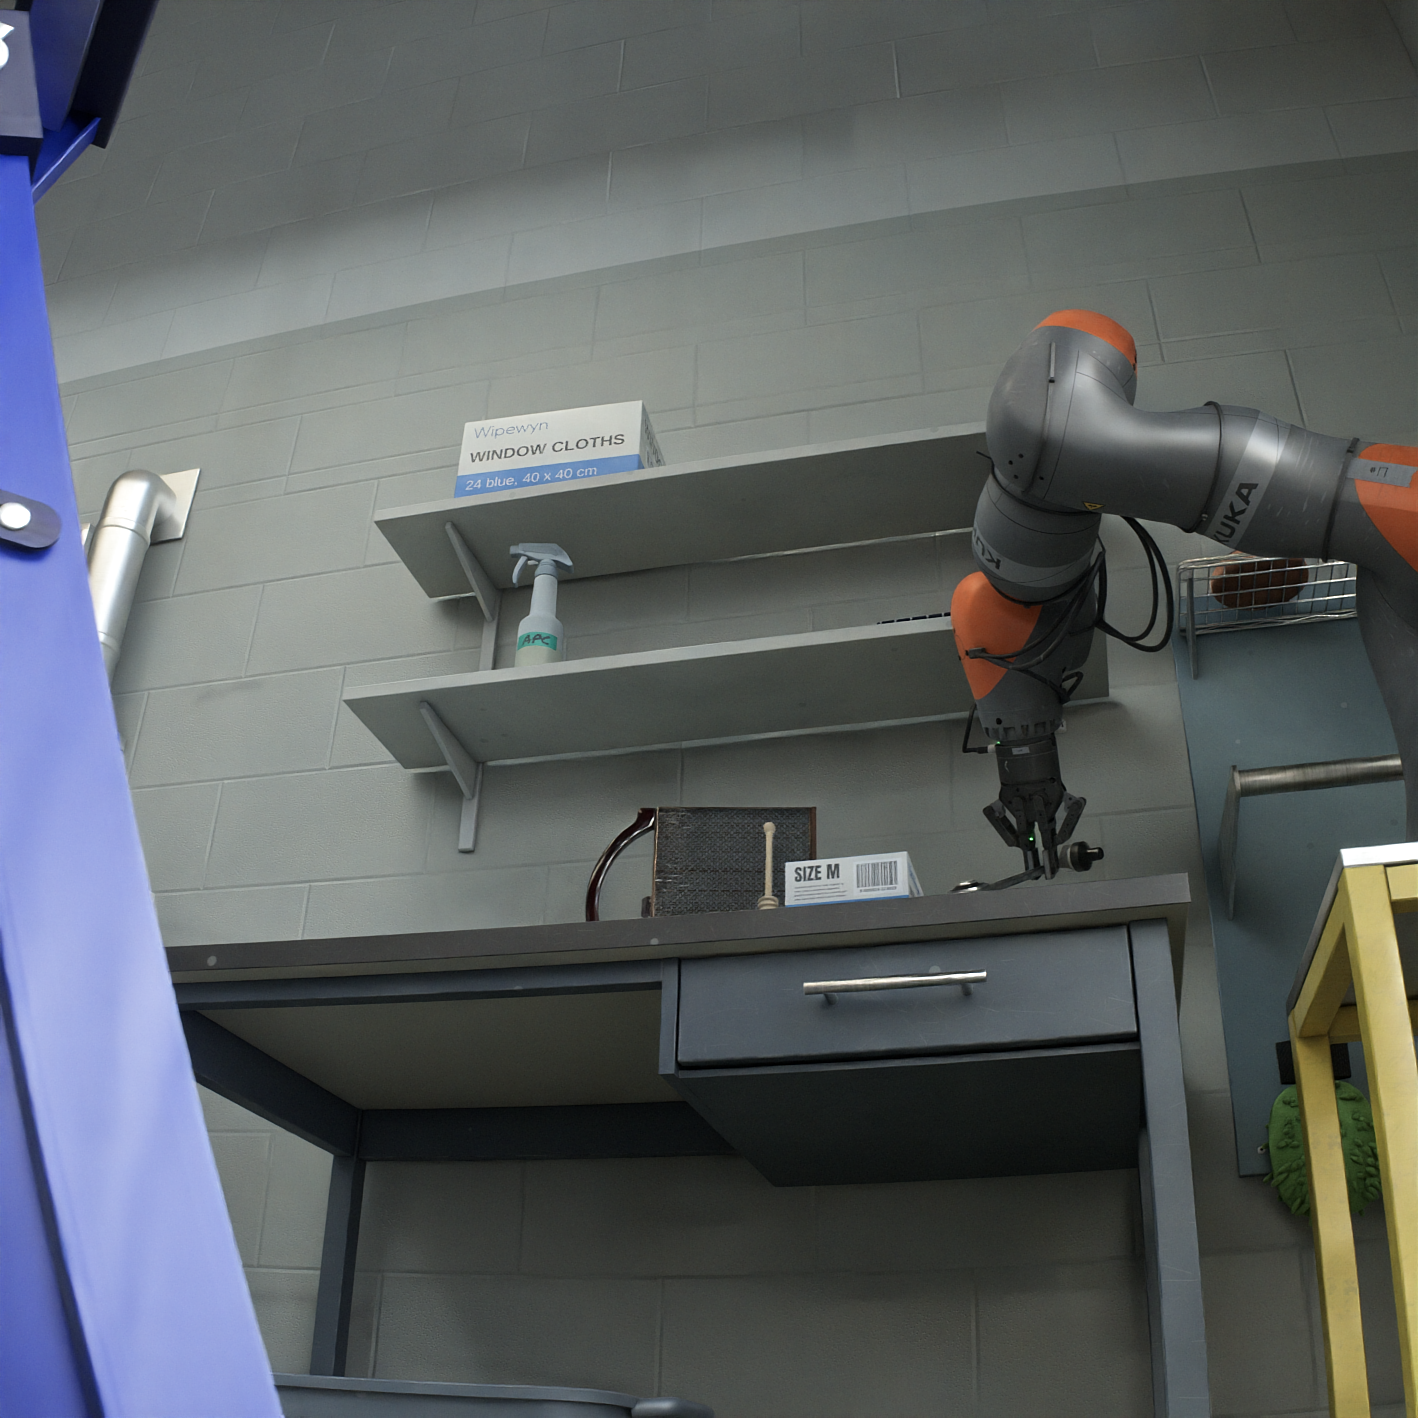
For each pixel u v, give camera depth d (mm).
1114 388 1417
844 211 2800
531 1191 2009
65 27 1053
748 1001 1437
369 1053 1822
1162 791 2059
